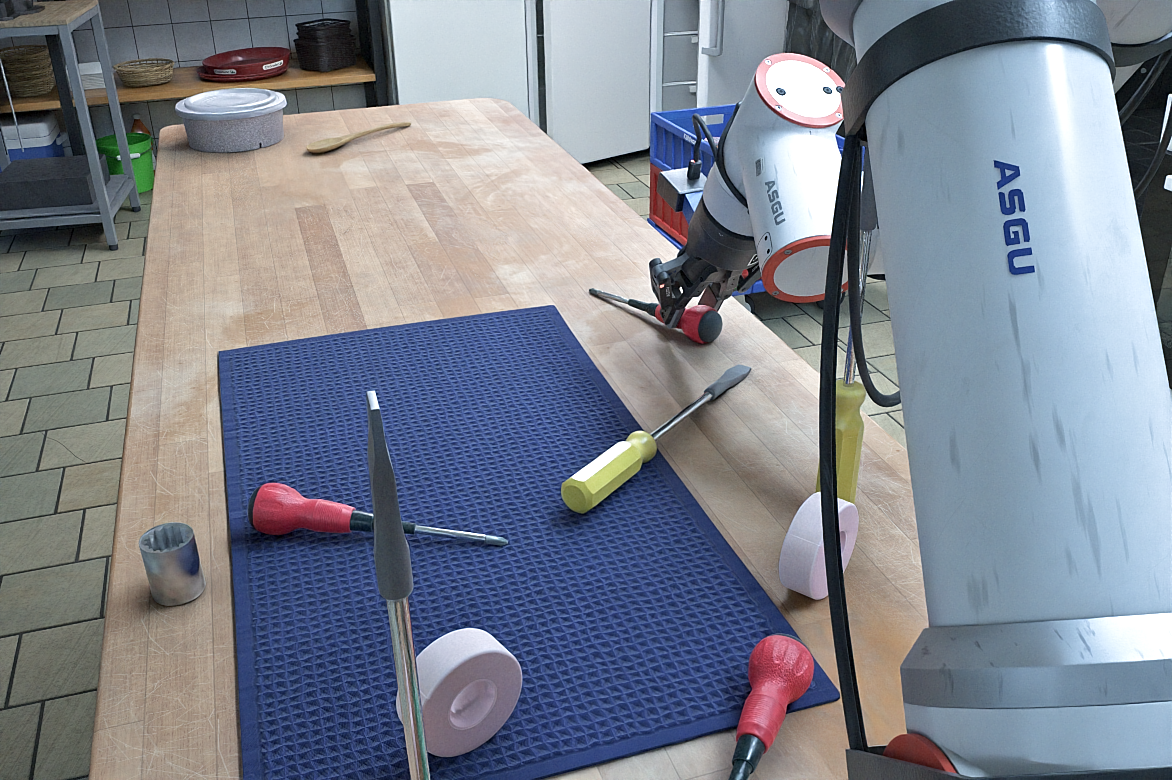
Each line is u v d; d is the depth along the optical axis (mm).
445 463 881
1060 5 373
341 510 779
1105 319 349
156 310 1173
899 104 392
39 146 4102
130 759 607
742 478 862
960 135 371
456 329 1112
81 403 2790
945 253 370
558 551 773
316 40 4332
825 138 826
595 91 4434
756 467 877
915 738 354
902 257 388
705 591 731
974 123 369
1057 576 333
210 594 739
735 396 984
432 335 1100
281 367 1039
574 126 4434
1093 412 341
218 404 981
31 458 2548
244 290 1220
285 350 1072
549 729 622
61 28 3430
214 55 4430
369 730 622
